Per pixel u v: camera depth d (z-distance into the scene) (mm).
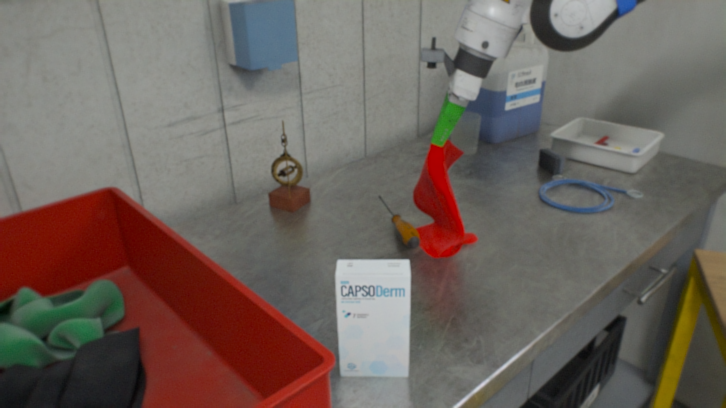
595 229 1029
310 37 1187
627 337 1783
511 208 1110
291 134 1235
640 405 1469
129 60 950
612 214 1080
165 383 697
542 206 1115
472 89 844
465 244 988
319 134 1290
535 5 734
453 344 757
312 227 1056
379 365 698
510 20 814
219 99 1092
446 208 957
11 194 896
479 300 844
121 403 640
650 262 1093
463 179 1239
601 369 1438
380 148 1446
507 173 1263
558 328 802
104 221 882
